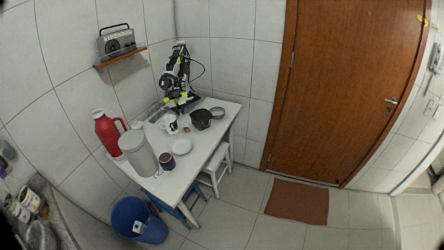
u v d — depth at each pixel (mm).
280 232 899
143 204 805
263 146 1252
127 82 738
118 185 748
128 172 574
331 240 745
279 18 707
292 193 1193
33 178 213
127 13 589
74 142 464
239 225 976
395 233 514
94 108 565
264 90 981
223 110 971
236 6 755
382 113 680
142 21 702
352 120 811
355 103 751
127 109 776
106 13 478
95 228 403
